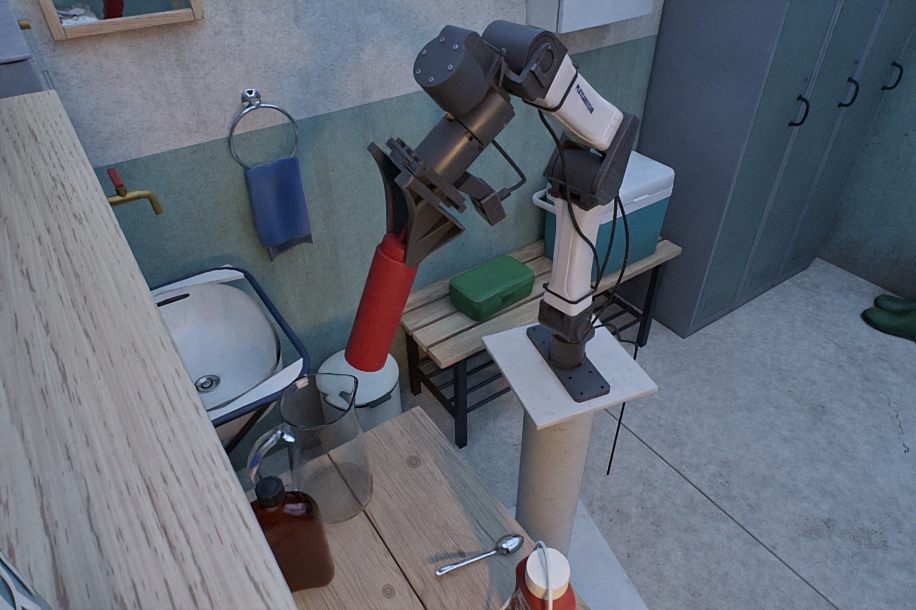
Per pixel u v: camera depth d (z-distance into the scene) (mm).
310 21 1396
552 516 1297
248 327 1379
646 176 1957
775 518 1841
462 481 948
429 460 980
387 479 952
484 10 1641
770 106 1921
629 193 1894
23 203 346
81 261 299
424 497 926
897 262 2644
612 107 786
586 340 1026
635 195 1917
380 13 1481
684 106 2081
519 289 1926
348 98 1547
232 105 1393
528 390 1047
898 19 2103
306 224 1596
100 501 192
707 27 1908
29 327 259
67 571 174
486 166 1935
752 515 1850
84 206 343
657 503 1886
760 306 2646
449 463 975
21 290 281
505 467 1999
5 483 197
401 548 861
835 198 2601
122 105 1268
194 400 225
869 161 2592
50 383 233
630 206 1929
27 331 257
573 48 1889
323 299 1835
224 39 1314
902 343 2448
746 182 2086
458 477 954
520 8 1703
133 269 293
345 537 875
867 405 2191
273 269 1681
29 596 104
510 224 2140
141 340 252
